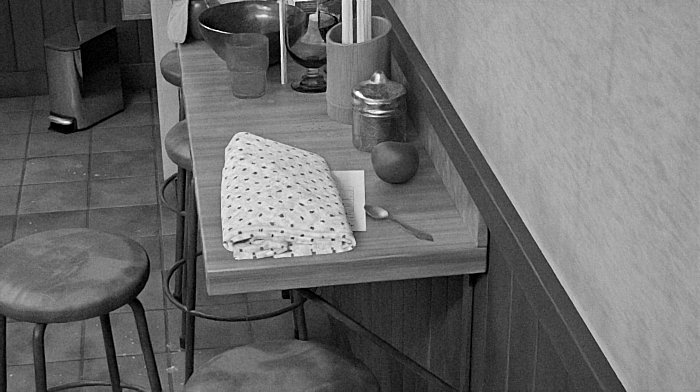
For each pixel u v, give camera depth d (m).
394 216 1.690
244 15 2.251
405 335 2.250
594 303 1.228
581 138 1.230
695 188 0.973
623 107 1.112
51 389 2.547
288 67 2.182
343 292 3.022
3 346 2.373
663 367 1.065
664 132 1.025
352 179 1.788
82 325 3.235
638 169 1.088
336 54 1.925
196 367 3.061
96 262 2.259
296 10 2.214
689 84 0.969
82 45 4.223
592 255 1.224
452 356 1.878
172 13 2.439
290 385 1.920
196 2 2.267
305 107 2.024
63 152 4.169
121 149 4.187
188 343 2.836
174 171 3.737
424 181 1.783
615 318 1.173
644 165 1.074
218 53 2.153
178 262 3.000
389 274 1.608
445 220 1.679
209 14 2.210
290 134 1.931
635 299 1.118
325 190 1.682
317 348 2.013
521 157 1.441
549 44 1.307
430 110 1.810
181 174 3.201
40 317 2.154
